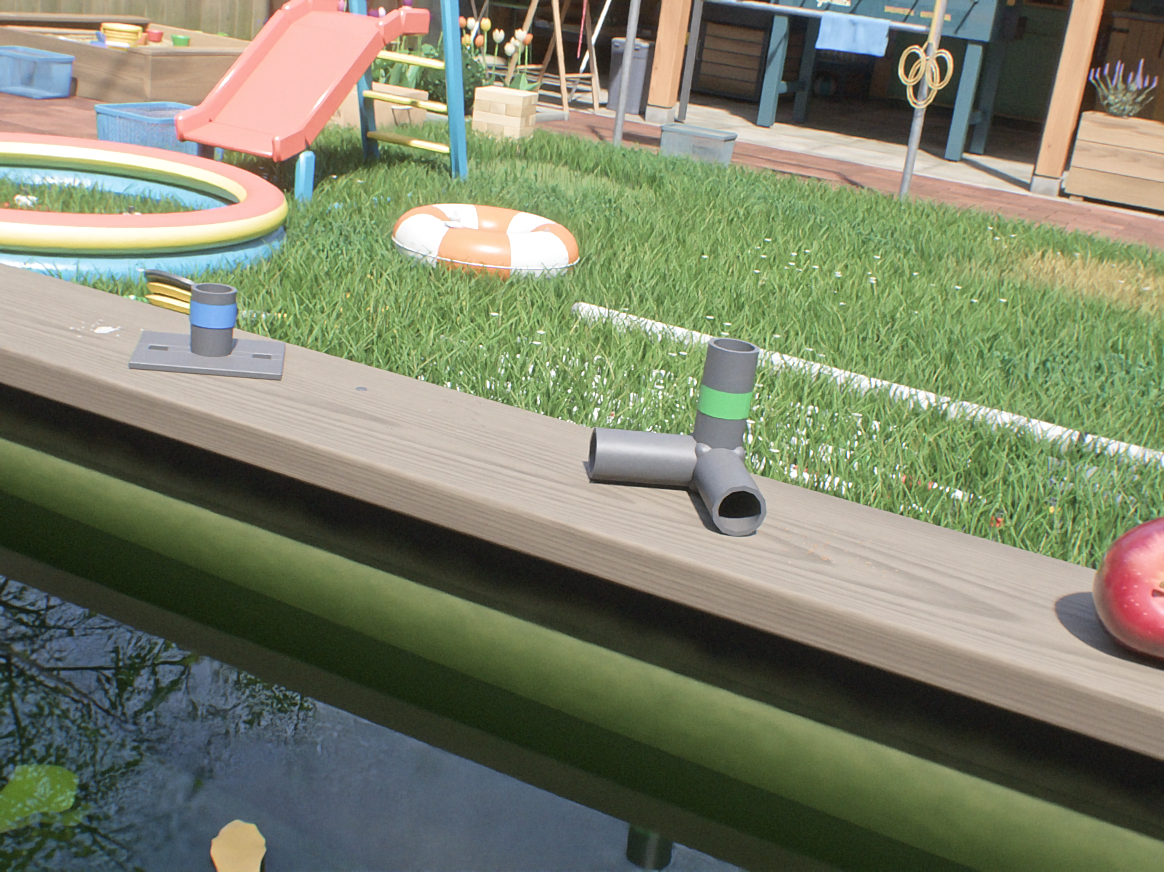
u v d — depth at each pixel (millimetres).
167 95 6141
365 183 4650
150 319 1109
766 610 783
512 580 916
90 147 4148
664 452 885
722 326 3556
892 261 4608
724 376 871
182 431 941
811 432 2796
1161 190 7092
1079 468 2680
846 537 863
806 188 5904
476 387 2781
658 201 5210
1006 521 2467
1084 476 2662
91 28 7230
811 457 2702
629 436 887
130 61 6053
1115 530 2573
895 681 816
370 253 3809
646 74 8384
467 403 1013
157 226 3296
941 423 2900
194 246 3376
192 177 4076
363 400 990
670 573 804
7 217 3159
